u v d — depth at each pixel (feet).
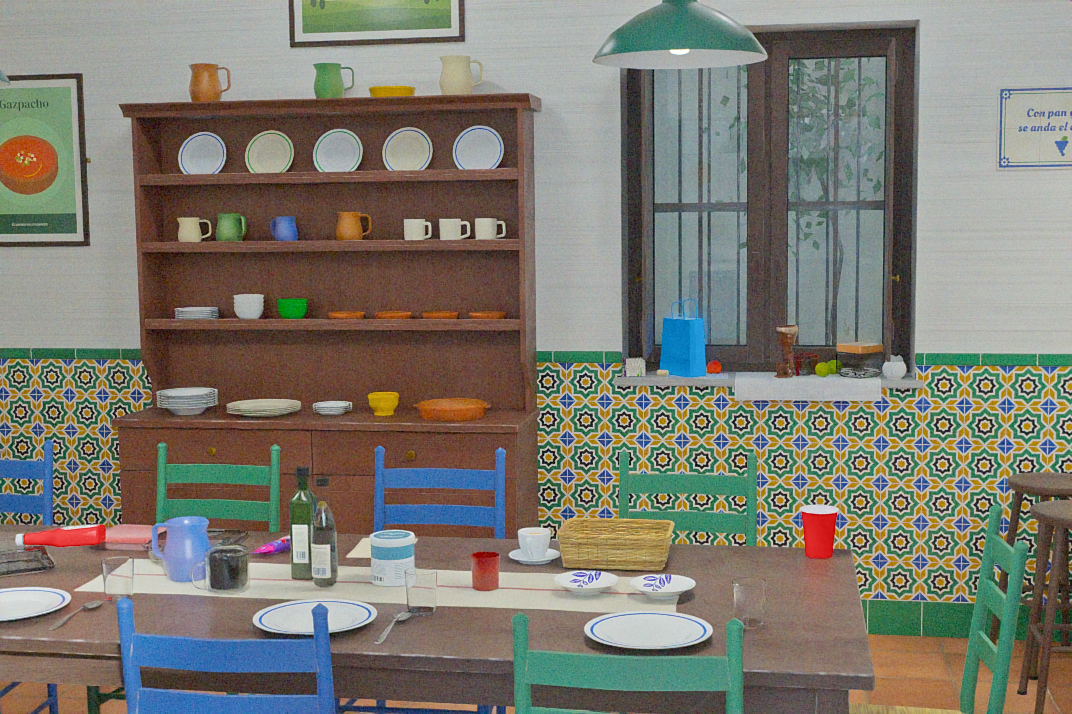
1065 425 16.887
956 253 16.930
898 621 17.470
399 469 13.451
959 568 17.280
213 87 17.673
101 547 12.025
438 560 11.515
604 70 17.431
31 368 19.158
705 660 7.641
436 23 17.705
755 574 10.955
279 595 10.494
